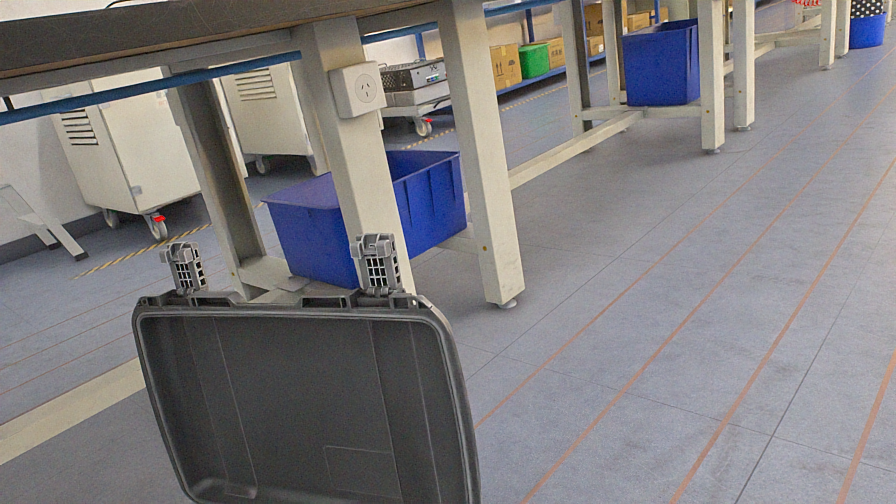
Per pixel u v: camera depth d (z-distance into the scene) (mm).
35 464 1310
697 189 2135
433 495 801
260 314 773
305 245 1404
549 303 1556
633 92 2627
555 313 1502
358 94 1080
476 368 1339
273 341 825
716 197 2030
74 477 1240
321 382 815
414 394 762
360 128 1144
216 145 1618
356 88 1076
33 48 616
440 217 1511
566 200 2288
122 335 1877
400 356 753
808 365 1139
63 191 3133
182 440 934
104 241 3021
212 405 909
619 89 3032
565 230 2006
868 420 984
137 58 914
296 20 828
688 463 970
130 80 2588
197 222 3029
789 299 1363
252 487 929
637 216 2003
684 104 2507
